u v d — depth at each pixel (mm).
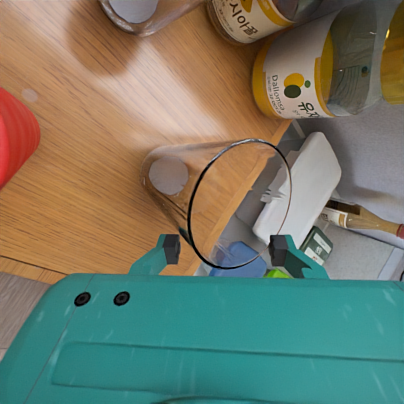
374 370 84
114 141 218
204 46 241
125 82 210
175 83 235
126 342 96
